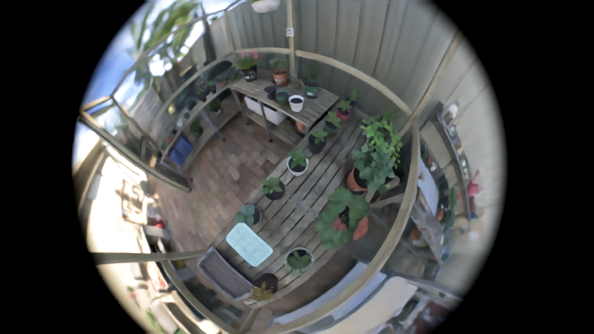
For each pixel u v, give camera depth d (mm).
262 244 557
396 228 275
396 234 252
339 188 427
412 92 358
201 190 1446
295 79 1046
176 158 1232
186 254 452
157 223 1016
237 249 541
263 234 582
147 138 682
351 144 748
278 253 540
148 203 927
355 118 831
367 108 944
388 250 231
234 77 1125
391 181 589
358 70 602
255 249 545
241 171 1523
